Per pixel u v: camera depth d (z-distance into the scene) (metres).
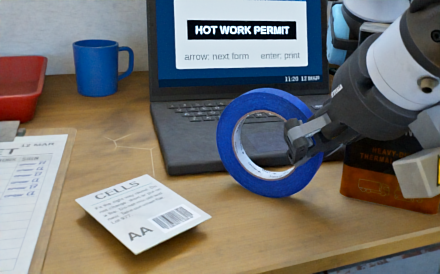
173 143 0.565
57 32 0.892
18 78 0.834
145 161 0.553
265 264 0.379
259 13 0.768
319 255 0.396
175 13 0.723
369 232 0.432
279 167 0.557
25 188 0.468
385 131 0.326
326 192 0.503
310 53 0.799
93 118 0.684
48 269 0.359
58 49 0.902
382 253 0.424
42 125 0.646
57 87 0.825
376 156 0.471
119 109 0.729
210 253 0.389
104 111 0.716
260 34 0.769
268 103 0.457
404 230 0.439
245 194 0.489
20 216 0.419
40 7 0.868
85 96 0.784
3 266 0.353
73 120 0.672
